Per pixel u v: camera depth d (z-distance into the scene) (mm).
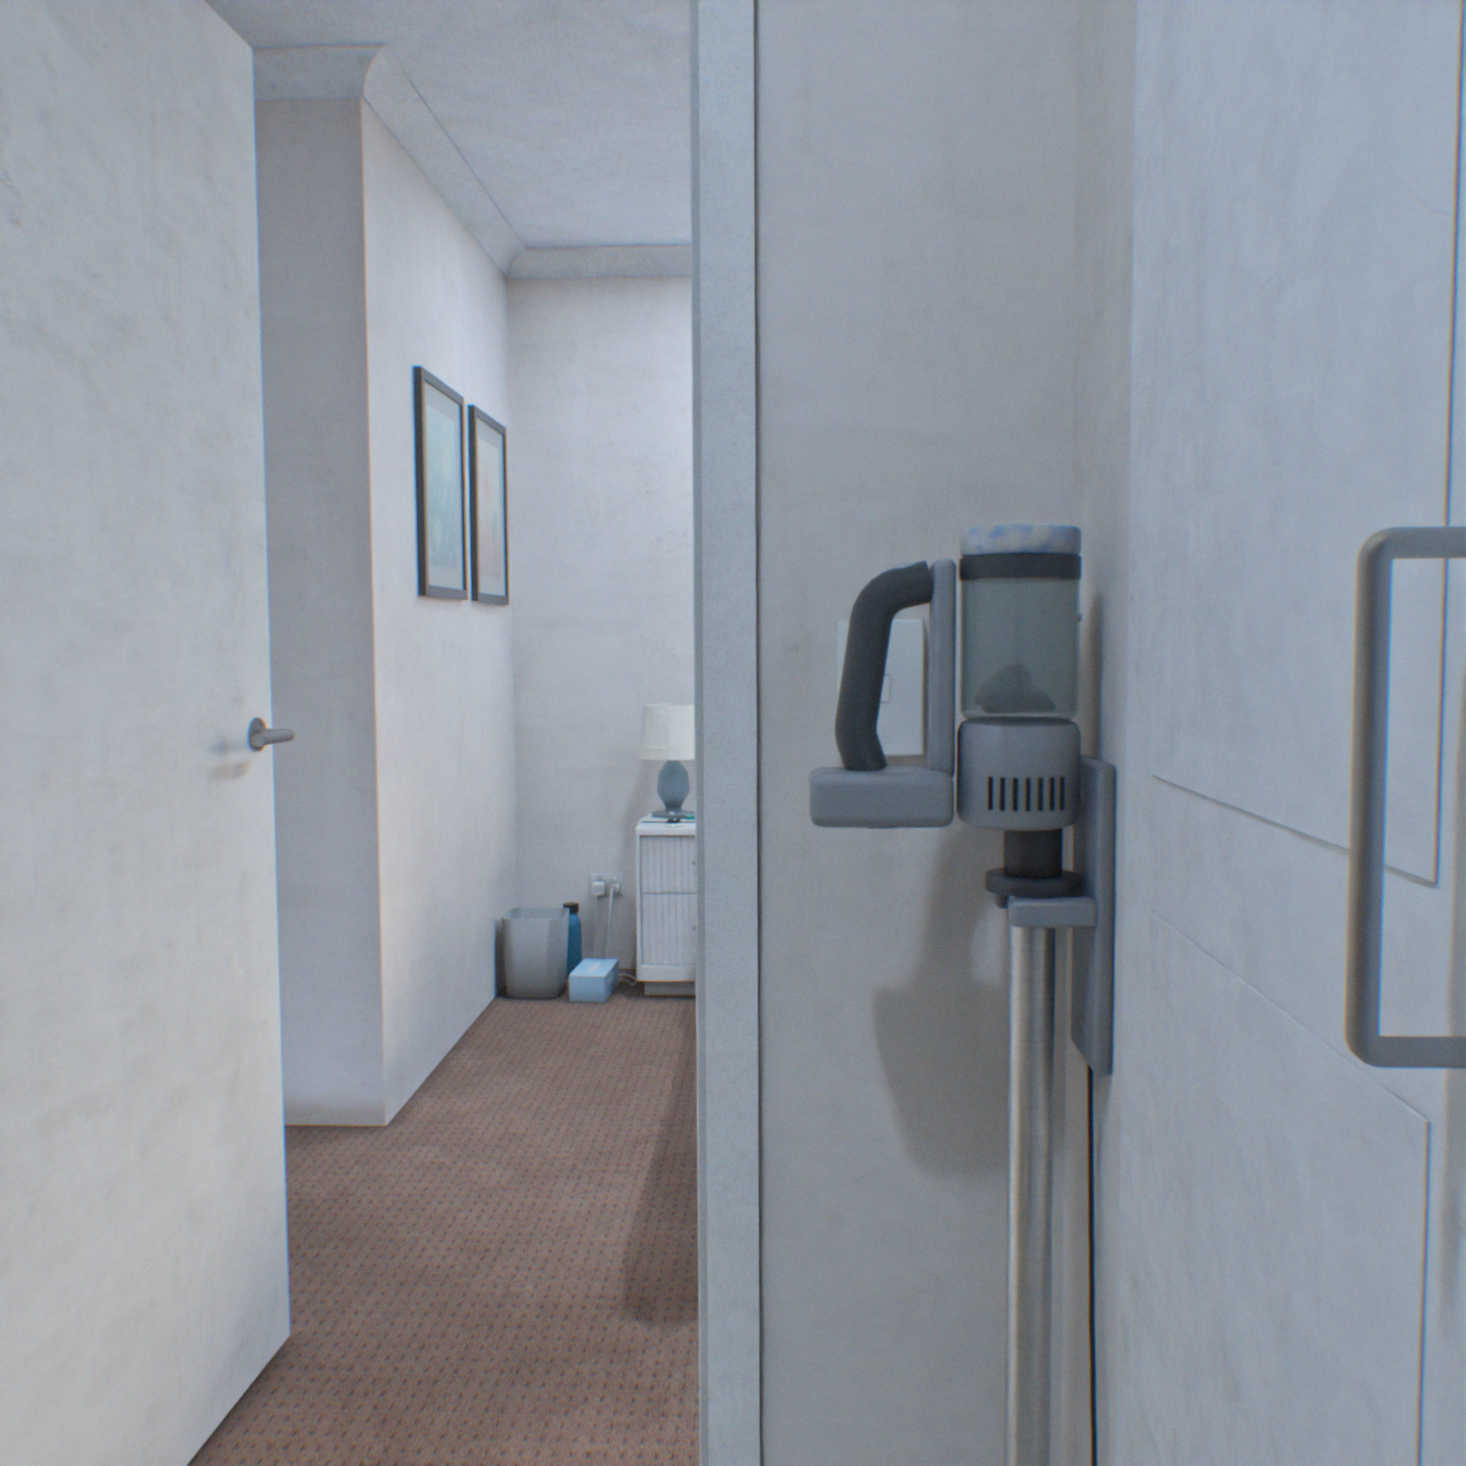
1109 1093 1006
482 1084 3500
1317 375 544
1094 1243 1057
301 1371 2128
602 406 4593
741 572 1144
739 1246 1184
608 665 4653
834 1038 1180
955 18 1116
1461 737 430
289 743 3151
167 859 1813
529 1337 2227
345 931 3176
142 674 1748
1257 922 621
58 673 1561
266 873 2124
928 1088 1178
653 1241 2580
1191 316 716
